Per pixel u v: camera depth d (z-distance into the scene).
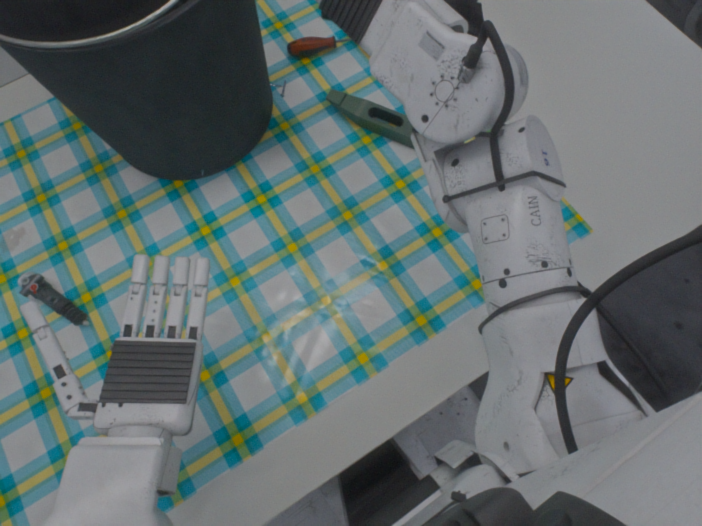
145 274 0.468
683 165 0.651
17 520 0.525
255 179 0.663
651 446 0.091
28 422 0.561
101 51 0.420
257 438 0.547
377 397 0.559
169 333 0.450
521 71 0.398
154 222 0.645
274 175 0.664
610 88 0.698
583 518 0.075
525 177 0.367
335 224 0.636
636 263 0.253
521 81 0.398
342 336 0.584
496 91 0.348
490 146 0.372
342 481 0.707
